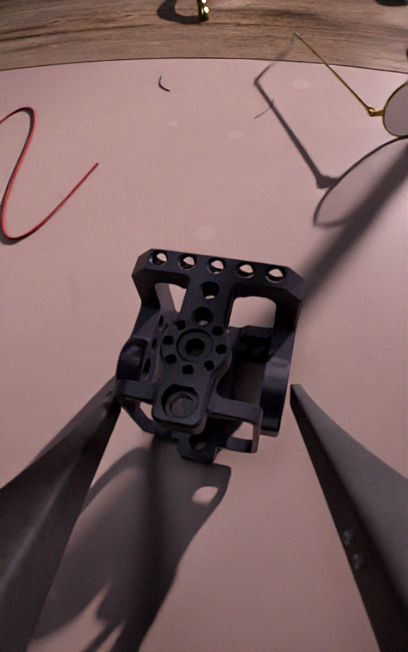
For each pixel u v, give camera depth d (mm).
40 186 259
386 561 63
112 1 391
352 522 79
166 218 237
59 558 83
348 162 248
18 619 61
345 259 216
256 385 189
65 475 95
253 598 150
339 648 138
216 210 237
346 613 144
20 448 184
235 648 141
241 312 206
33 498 85
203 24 344
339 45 314
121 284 219
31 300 219
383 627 59
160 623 148
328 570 152
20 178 265
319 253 218
